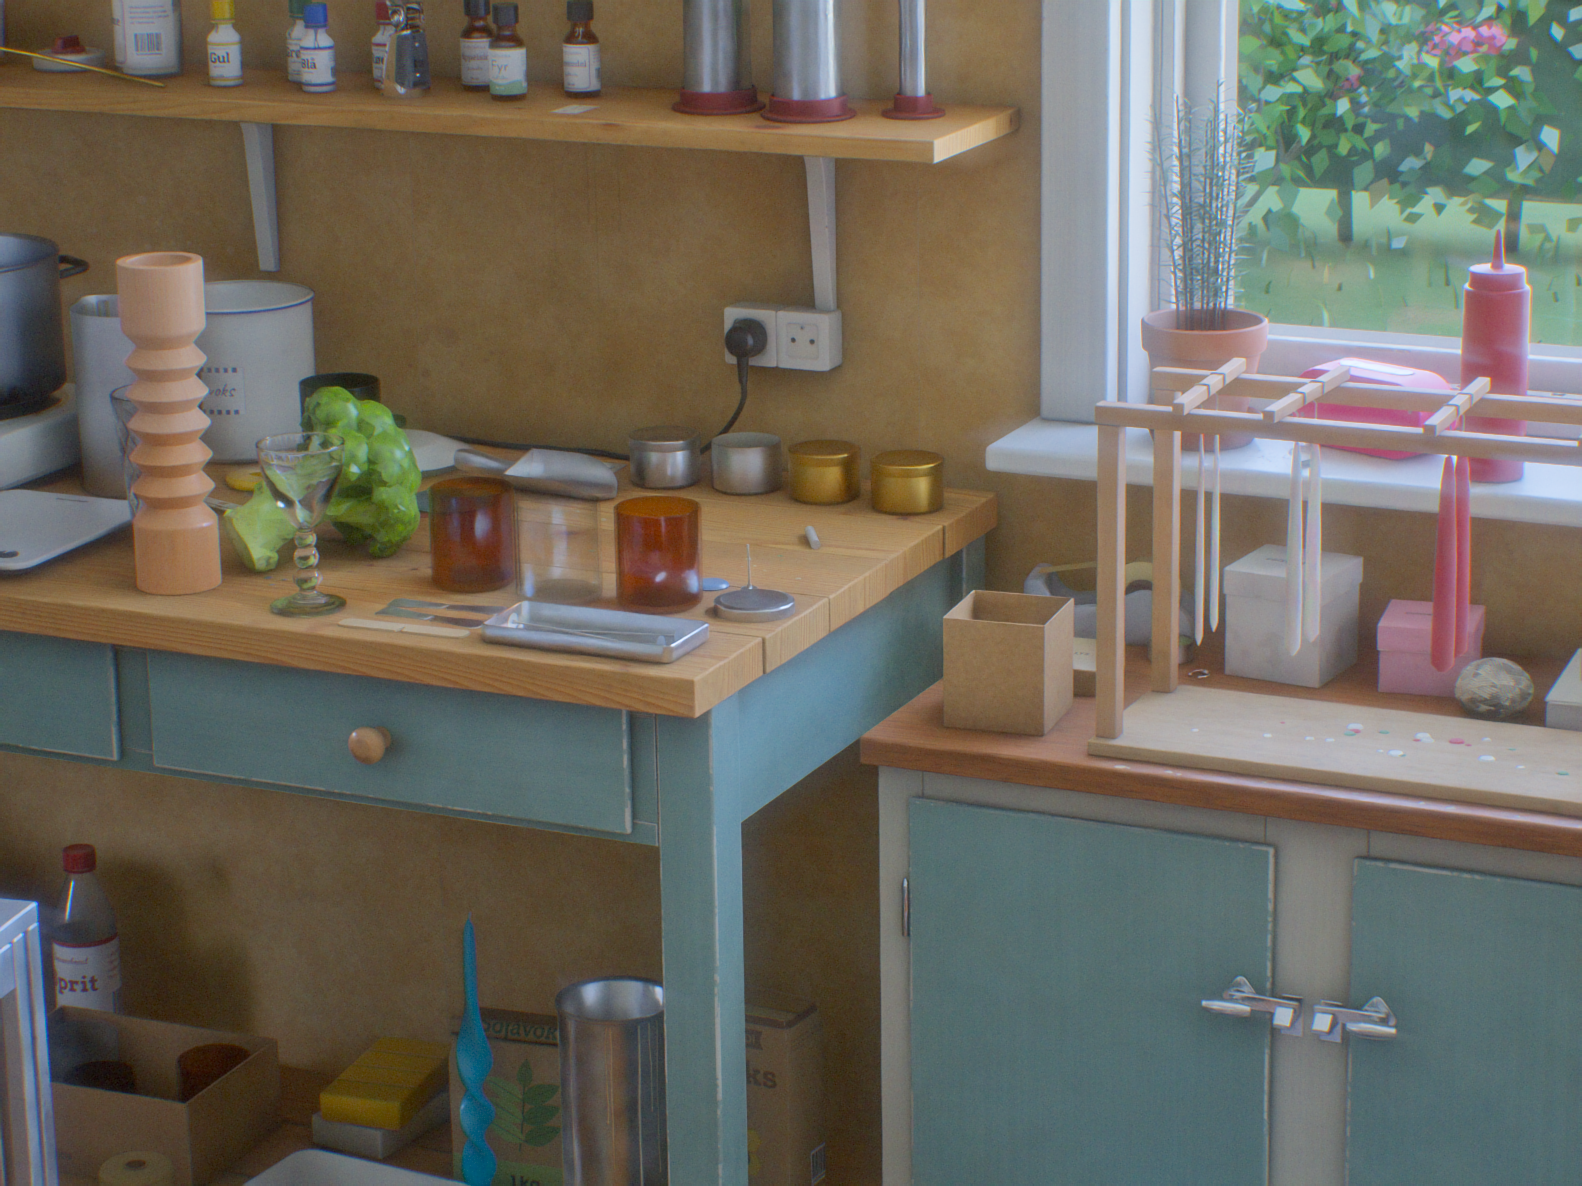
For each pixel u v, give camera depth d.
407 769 3.057
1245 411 3.277
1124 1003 3.056
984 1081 3.131
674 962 3.007
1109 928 3.044
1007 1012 3.104
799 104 3.272
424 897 3.841
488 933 3.819
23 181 3.822
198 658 3.117
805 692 3.129
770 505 3.397
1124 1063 3.070
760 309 3.473
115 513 3.335
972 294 3.411
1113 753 3.008
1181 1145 3.068
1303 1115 3.025
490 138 3.581
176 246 3.764
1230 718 3.064
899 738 3.065
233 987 3.976
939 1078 3.148
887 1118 3.191
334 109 3.411
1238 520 3.359
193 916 3.974
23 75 3.633
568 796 2.998
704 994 3.003
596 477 3.452
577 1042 3.210
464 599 3.117
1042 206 3.327
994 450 3.289
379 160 3.639
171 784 3.941
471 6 3.459
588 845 3.741
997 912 3.084
